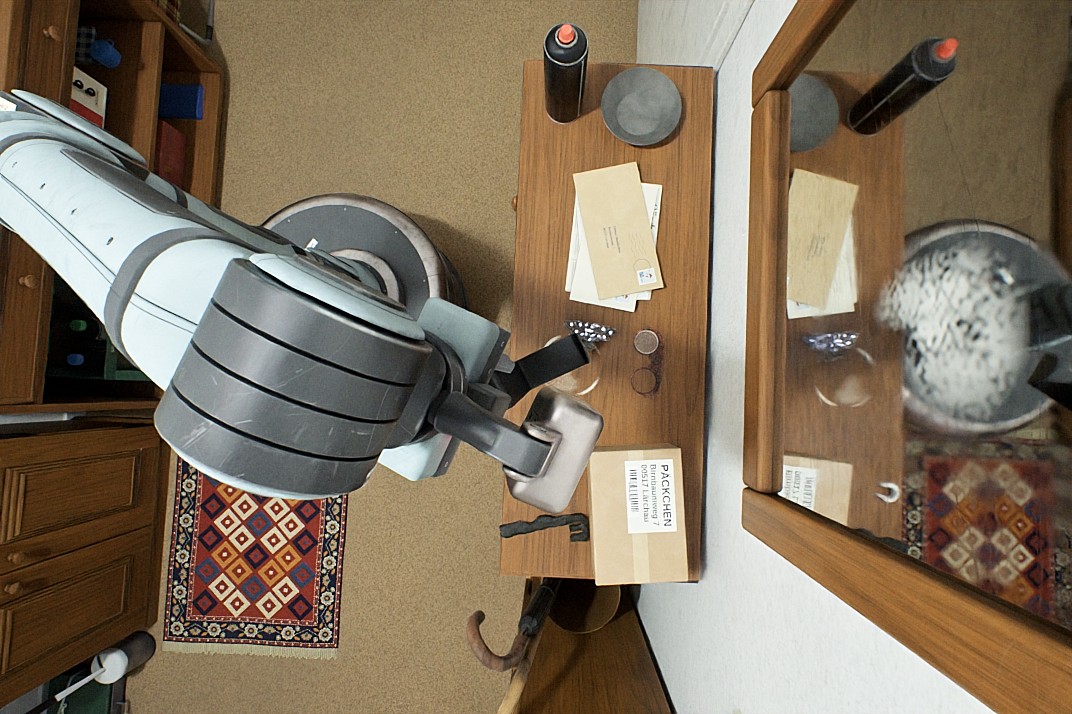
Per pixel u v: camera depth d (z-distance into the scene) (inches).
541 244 33.47
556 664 44.11
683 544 29.36
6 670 47.60
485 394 12.15
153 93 58.03
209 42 70.45
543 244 33.47
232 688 66.51
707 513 33.45
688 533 32.49
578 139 33.82
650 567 29.30
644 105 33.77
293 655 66.57
